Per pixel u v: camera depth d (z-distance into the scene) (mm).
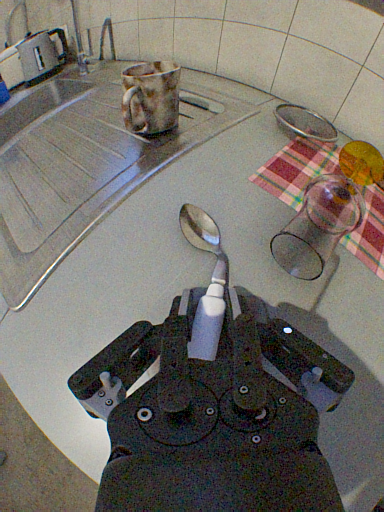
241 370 80
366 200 254
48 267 160
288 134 287
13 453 497
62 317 151
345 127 317
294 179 243
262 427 61
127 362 94
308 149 276
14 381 117
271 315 178
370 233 231
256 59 292
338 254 211
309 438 55
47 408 117
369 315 190
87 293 162
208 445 54
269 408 69
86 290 163
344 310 188
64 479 542
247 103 309
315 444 54
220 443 55
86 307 158
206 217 196
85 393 68
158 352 115
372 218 242
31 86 354
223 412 67
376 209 251
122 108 175
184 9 222
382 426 145
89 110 276
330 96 283
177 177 221
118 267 175
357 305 192
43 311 149
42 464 541
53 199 196
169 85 190
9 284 147
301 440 55
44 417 113
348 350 174
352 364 169
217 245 190
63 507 432
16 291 147
